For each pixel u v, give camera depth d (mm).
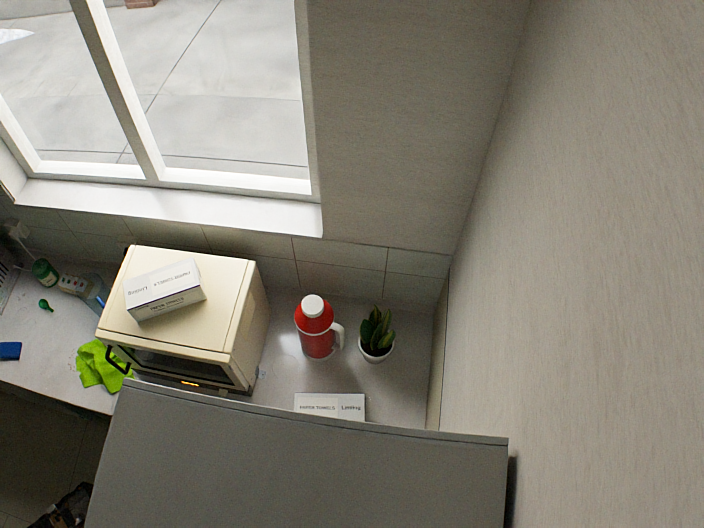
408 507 525
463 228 1302
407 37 837
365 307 1762
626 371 332
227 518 514
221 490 532
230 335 1307
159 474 538
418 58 874
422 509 524
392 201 1264
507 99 881
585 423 388
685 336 258
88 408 1533
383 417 1549
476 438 569
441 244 1399
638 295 331
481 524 512
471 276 1090
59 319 1712
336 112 1026
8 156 1436
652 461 267
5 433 2240
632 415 309
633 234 350
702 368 234
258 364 1613
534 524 449
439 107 971
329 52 891
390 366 1643
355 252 1491
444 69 887
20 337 1663
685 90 272
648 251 322
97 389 1571
